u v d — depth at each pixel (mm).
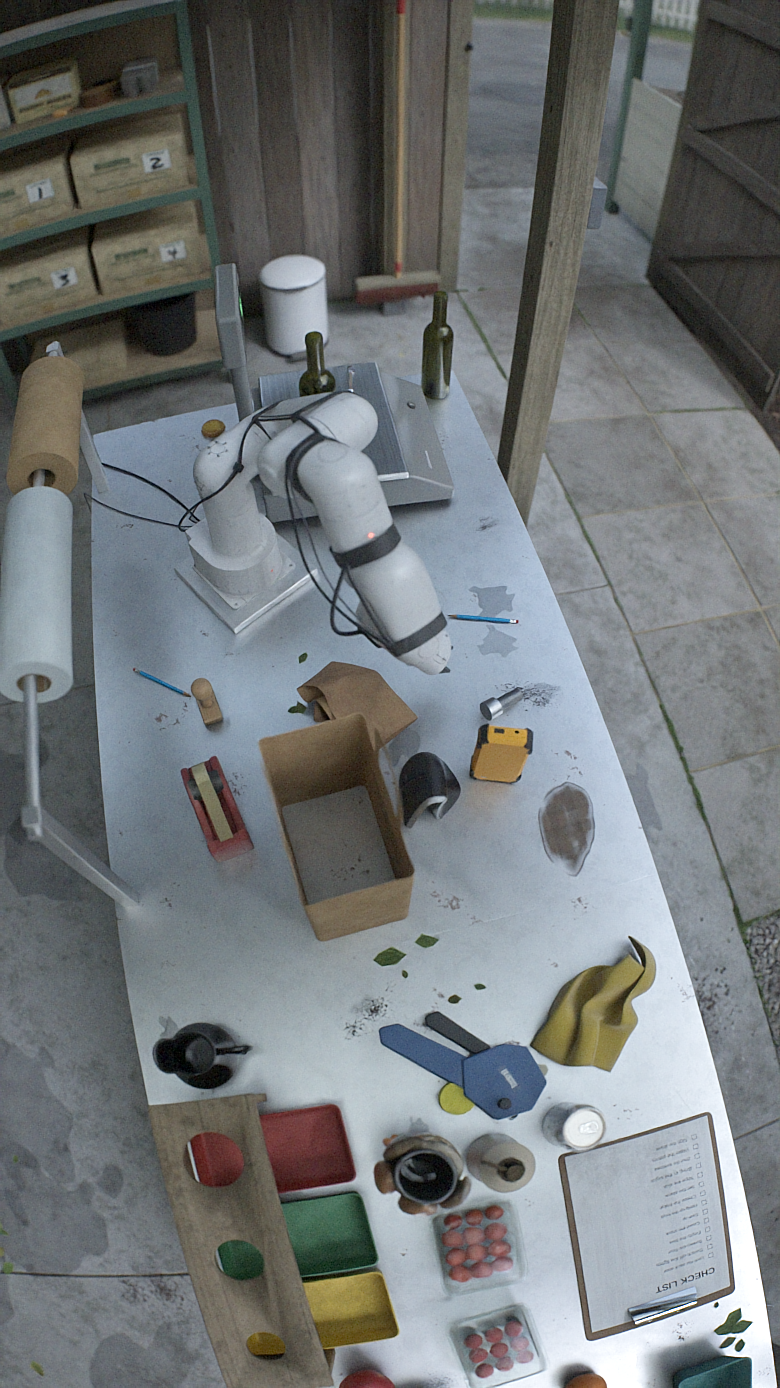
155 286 2376
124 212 2056
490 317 3061
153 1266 1452
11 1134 1601
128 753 1163
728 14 1742
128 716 1193
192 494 1409
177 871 1077
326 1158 884
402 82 2029
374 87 2186
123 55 1782
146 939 1029
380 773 916
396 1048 933
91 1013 1777
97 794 2063
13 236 1995
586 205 1292
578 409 2775
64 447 974
